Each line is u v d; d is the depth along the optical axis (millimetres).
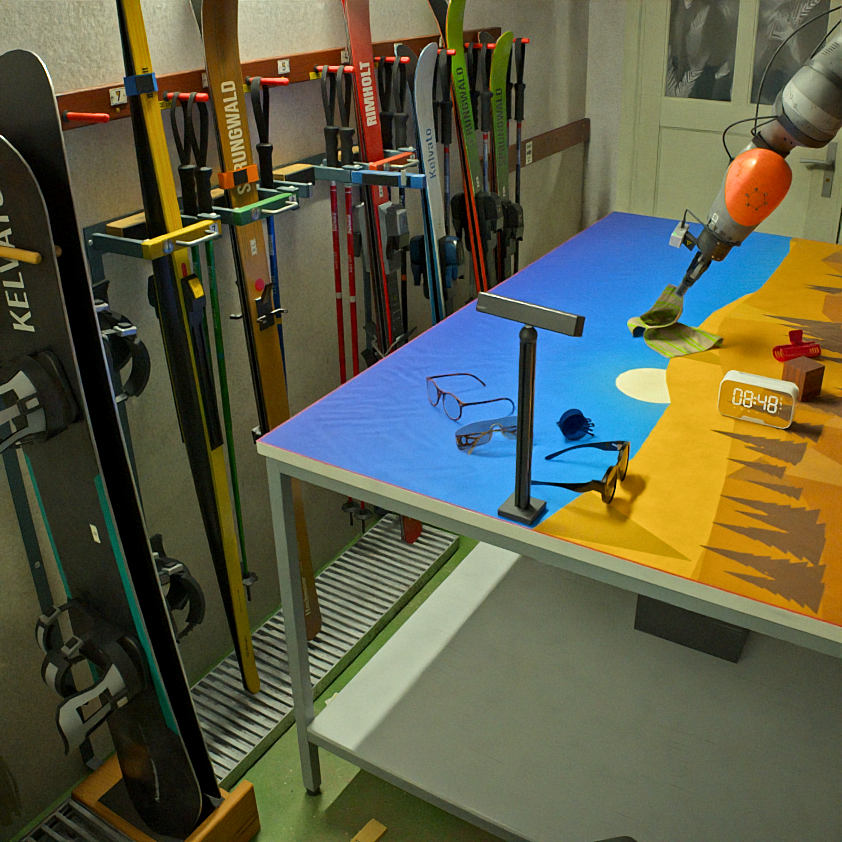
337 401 1772
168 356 1916
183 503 2200
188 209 1917
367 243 2501
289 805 1989
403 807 1980
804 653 2055
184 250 1819
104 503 1513
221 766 2051
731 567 1251
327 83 2354
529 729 1886
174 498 2168
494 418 1690
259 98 2029
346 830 1925
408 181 2188
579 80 3855
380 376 1873
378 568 2752
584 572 1339
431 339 2049
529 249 3735
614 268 2494
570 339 2031
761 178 1724
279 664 2354
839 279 2388
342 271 2596
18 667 1834
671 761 1787
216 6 1842
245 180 1997
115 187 1819
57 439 1531
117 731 1869
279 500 1673
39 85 1332
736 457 1532
